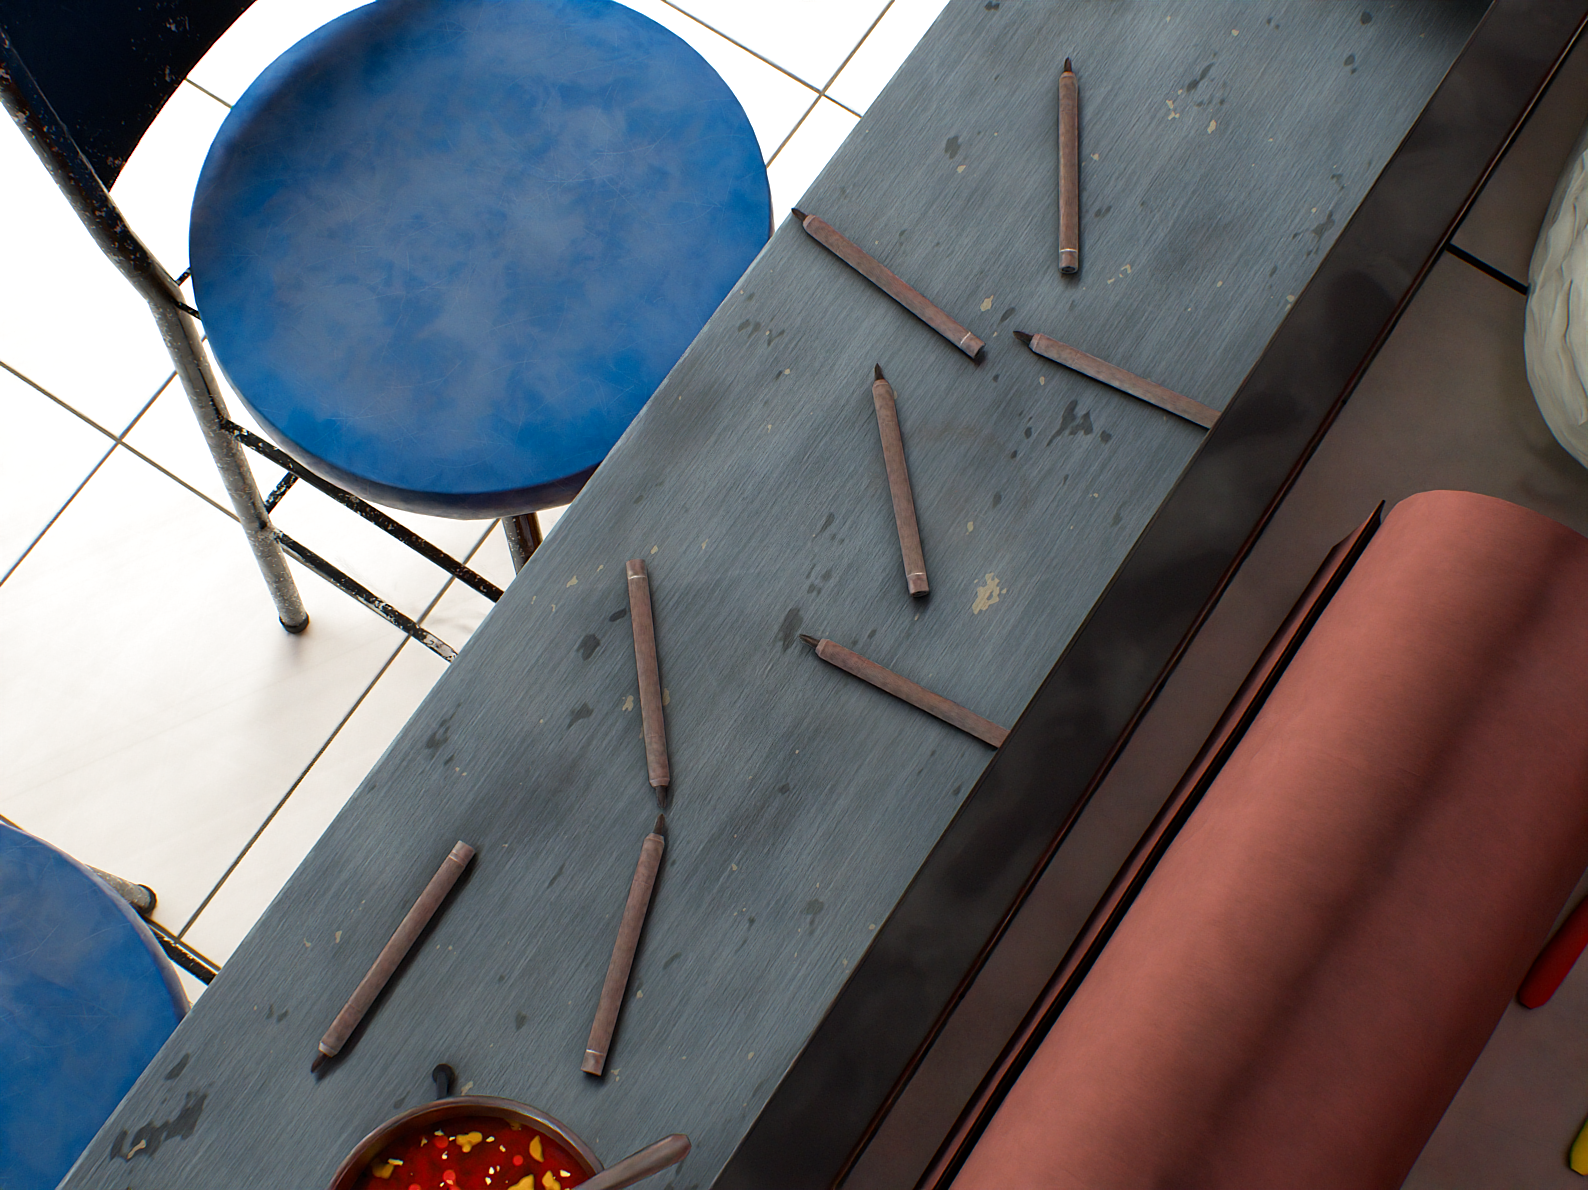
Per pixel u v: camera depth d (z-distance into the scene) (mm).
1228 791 929
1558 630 906
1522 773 889
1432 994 870
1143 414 1022
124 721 2023
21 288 2154
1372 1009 859
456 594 2065
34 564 2068
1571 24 807
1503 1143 987
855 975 697
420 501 1336
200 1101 921
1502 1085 995
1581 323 1116
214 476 2097
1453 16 1090
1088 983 917
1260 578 1067
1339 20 1088
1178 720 1045
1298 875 879
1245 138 1067
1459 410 1096
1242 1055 851
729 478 1009
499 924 945
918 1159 981
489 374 1332
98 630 2049
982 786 716
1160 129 1068
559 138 1382
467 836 957
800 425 1018
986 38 1082
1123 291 1041
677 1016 934
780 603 991
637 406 1335
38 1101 1197
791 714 976
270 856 1987
